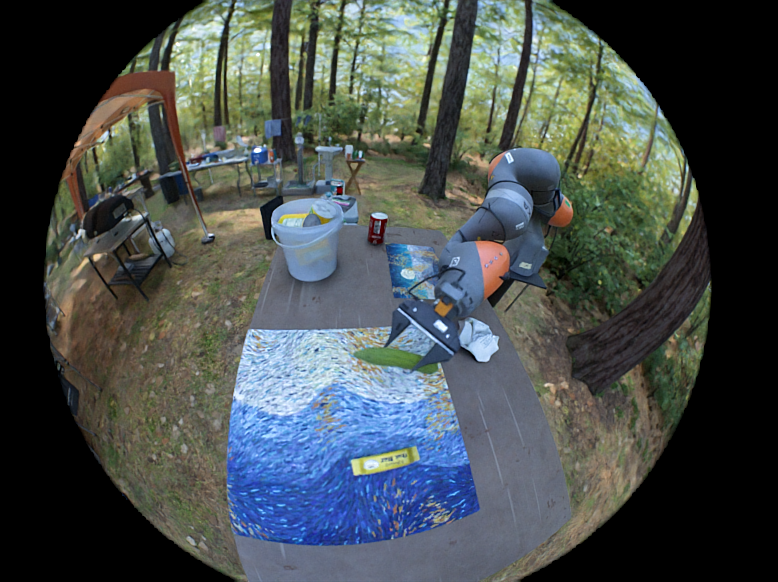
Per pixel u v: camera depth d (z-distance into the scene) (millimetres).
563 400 1089
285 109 4065
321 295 549
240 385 330
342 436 303
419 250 782
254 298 1501
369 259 696
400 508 209
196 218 2374
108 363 634
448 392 390
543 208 585
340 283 593
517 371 437
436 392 389
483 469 262
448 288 318
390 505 213
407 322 369
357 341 460
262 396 328
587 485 454
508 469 254
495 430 324
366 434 311
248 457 234
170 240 1629
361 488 234
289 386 356
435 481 249
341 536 157
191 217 2387
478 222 439
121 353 765
